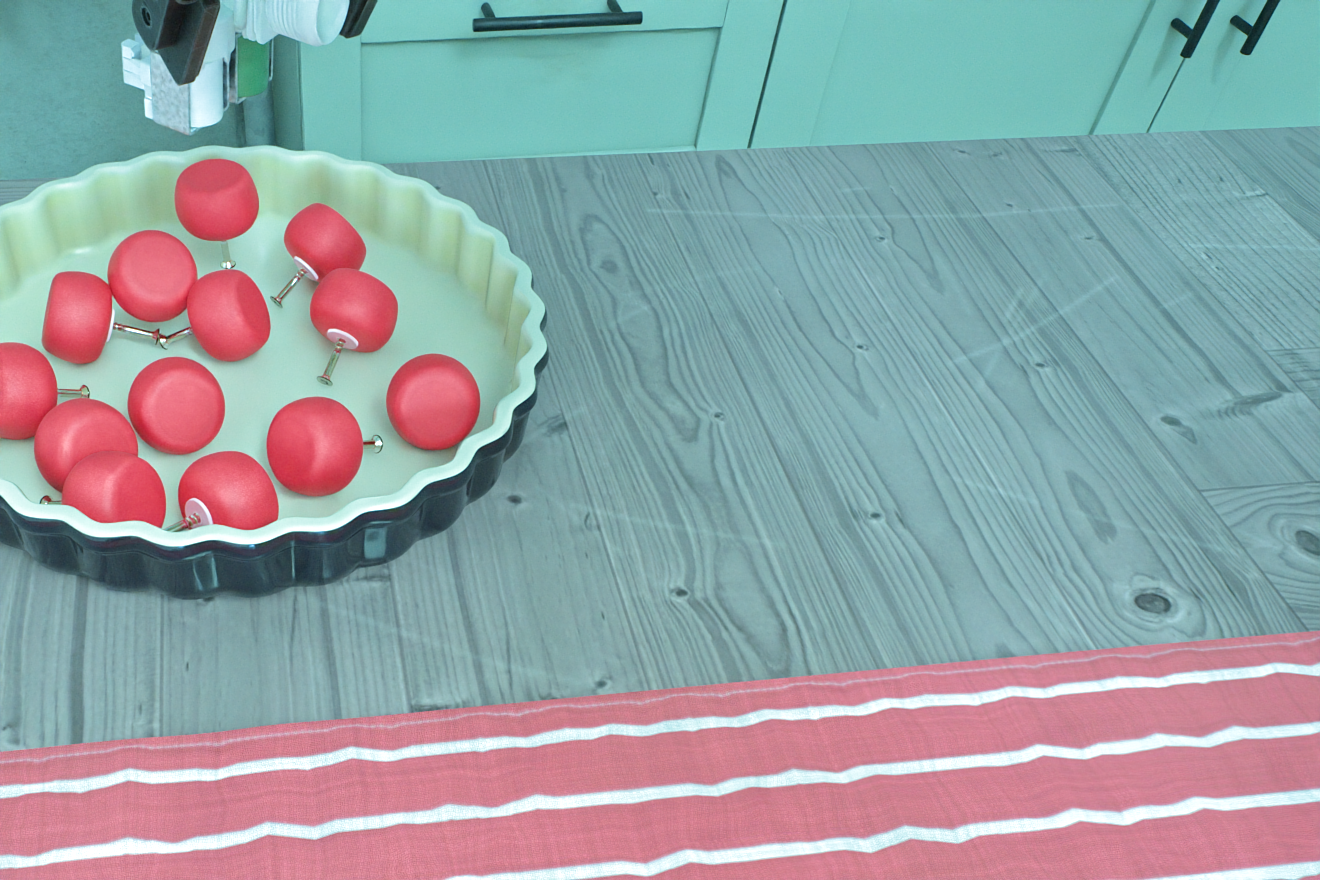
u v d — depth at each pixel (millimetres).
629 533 501
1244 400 573
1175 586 493
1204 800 424
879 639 469
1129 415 563
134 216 610
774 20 1244
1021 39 1318
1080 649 469
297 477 479
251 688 443
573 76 1260
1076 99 1386
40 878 389
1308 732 445
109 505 445
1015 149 721
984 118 1384
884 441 545
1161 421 561
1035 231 663
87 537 432
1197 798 425
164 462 509
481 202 663
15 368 486
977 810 418
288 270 602
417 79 1233
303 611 468
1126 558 502
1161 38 1337
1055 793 424
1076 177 702
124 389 539
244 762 420
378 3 1162
